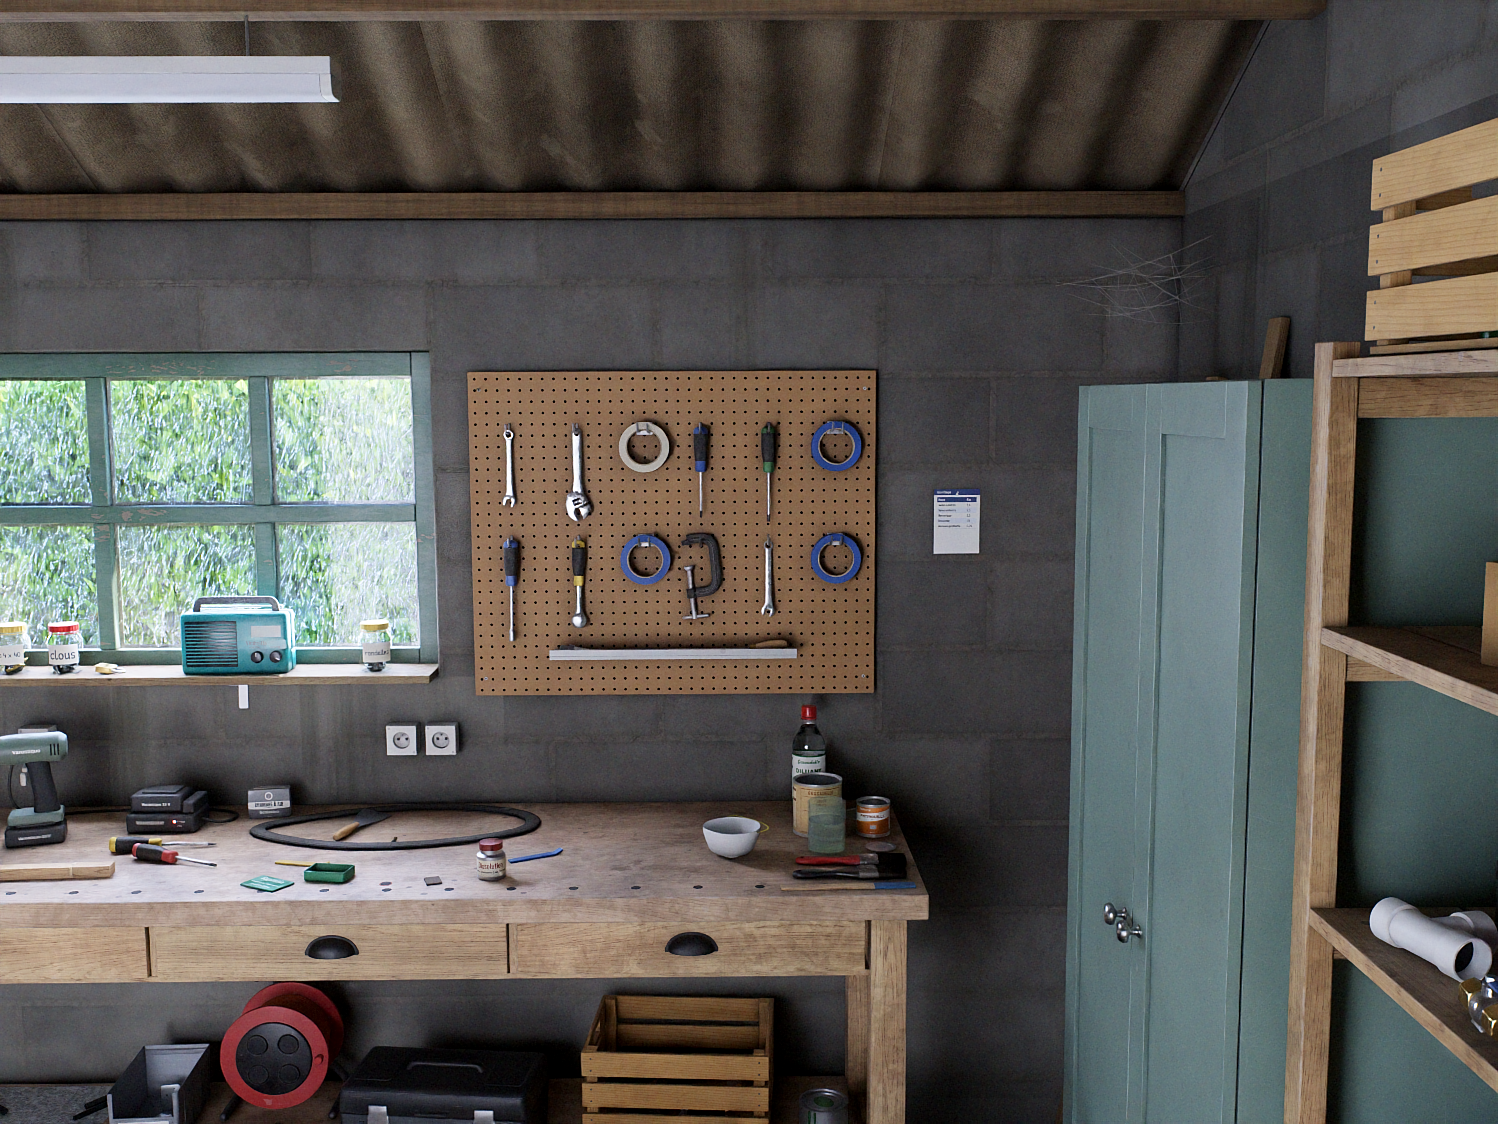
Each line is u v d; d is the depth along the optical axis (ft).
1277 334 8.590
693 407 10.619
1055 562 10.869
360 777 10.984
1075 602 8.207
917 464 10.769
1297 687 5.639
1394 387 5.244
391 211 10.435
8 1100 10.779
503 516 10.692
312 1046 10.383
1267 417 5.515
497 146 10.000
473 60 9.176
